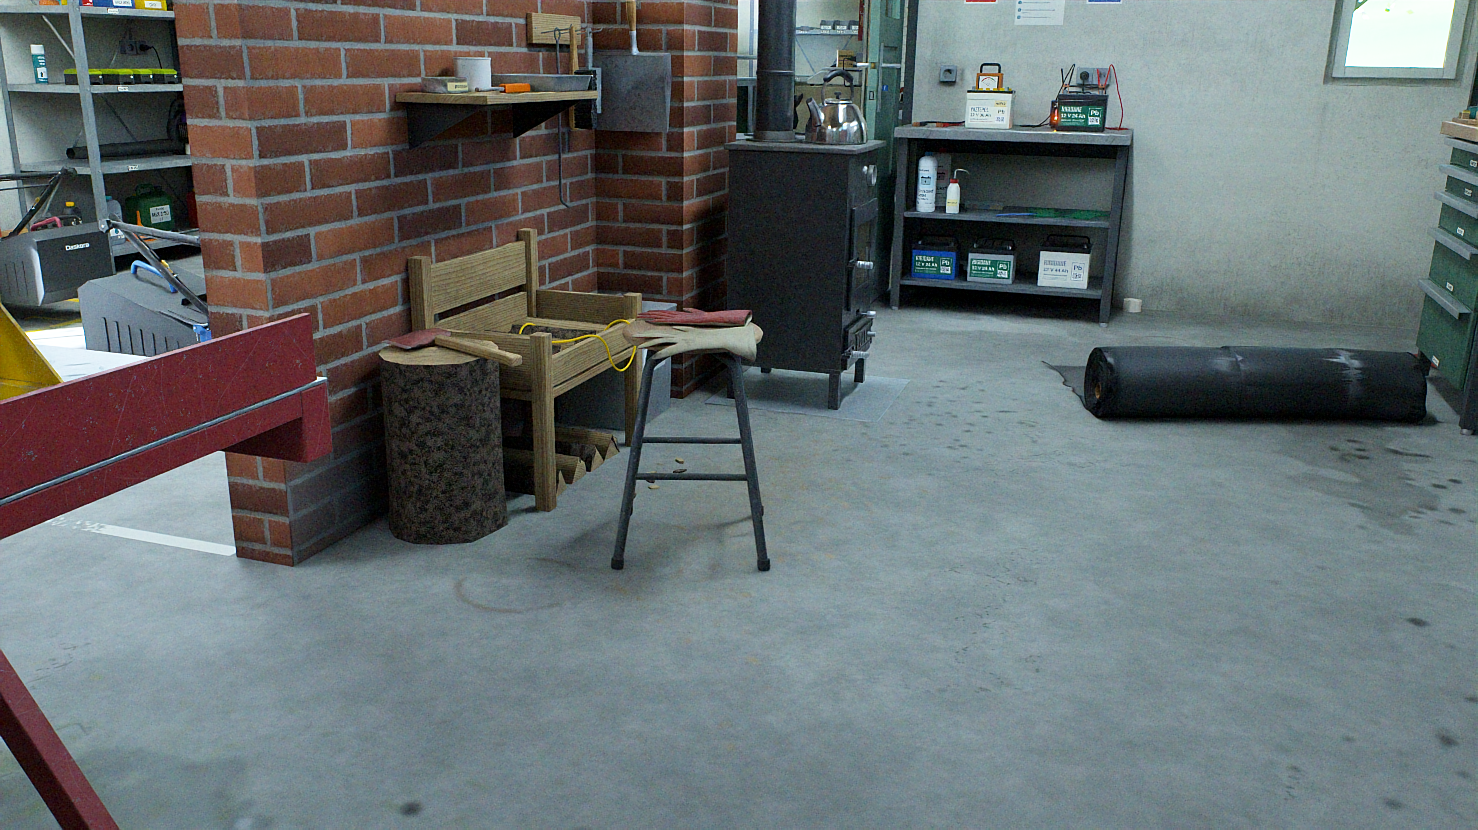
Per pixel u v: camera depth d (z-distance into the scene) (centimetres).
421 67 281.8
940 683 212.4
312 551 262.1
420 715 199.5
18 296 467.1
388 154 272.5
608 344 312.4
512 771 184.3
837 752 190.7
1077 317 522.2
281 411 109.3
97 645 221.3
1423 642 230.4
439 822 171.8
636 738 193.7
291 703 202.6
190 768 183.5
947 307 539.3
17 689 128.8
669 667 216.5
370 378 275.7
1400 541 279.6
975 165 550.4
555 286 359.1
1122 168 483.7
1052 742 194.4
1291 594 250.5
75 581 247.8
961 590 250.0
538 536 274.7
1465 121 383.5
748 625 233.1
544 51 337.2
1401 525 289.1
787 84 370.1
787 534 278.1
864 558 265.3
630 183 373.2
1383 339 488.8
